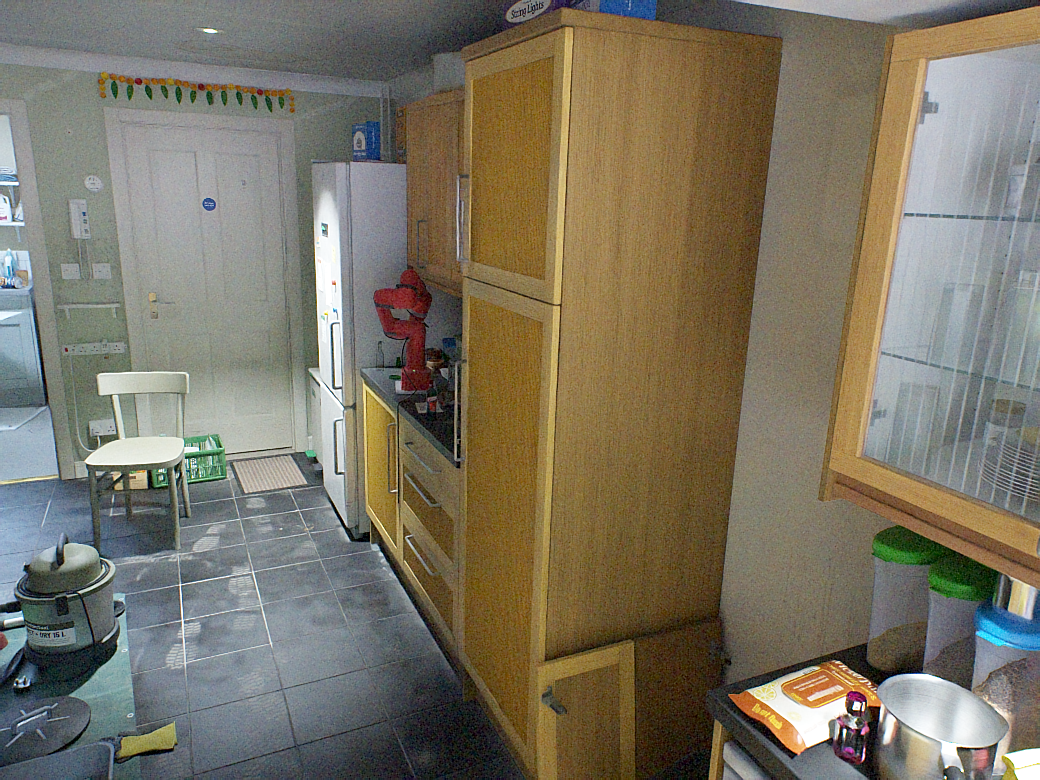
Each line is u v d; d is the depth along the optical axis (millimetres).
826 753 1205
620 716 2089
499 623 2260
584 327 1822
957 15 1155
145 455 3639
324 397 4070
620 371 1899
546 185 1766
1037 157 1240
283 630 3059
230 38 3412
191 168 4478
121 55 4048
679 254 1889
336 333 3648
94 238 4270
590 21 1640
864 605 1783
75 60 4024
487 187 2080
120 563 3551
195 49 3750
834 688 1297
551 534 1932
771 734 1241
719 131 1850
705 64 1787
